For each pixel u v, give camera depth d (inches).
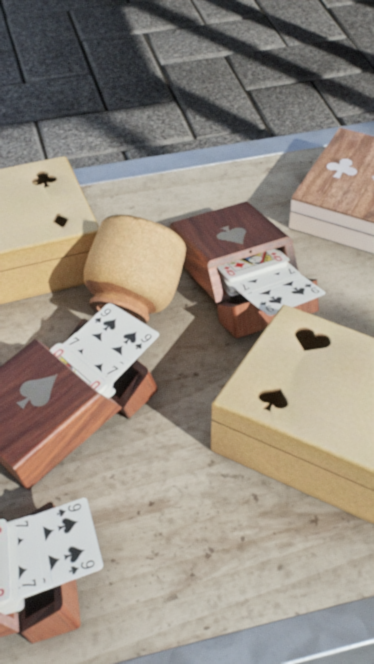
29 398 27.31
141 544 25.85
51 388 27.41
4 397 27.46
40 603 24.20
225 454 27.81
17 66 59.60
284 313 28.96
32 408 27.08
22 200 32.95
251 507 26.69
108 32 62.47
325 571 25.27
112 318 29.63
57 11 64.77
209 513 26.55
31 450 26.26
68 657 23.58
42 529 24.42
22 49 60.92
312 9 64.73
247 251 31.62
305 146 39.19
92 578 25.12
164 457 27.93
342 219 34.02
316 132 39.91
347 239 34.52
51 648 23.75
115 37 62.05
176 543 25.87
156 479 27.37
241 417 26.22
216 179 37.65
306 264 34.03
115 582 25.04
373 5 65.09
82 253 32.22
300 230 35.26
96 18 63.81
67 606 23.17
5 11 64.78
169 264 30.33
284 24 63.24
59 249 31.75
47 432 26.52
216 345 31.17
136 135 54.02
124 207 36.37
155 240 30.09
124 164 38.30
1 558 23.84
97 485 27.22
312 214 34.50
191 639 23.91
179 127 54.61
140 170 38.01
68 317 32.10
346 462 25.12
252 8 64.84
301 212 34.67
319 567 25.35
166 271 30.22
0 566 23.69
